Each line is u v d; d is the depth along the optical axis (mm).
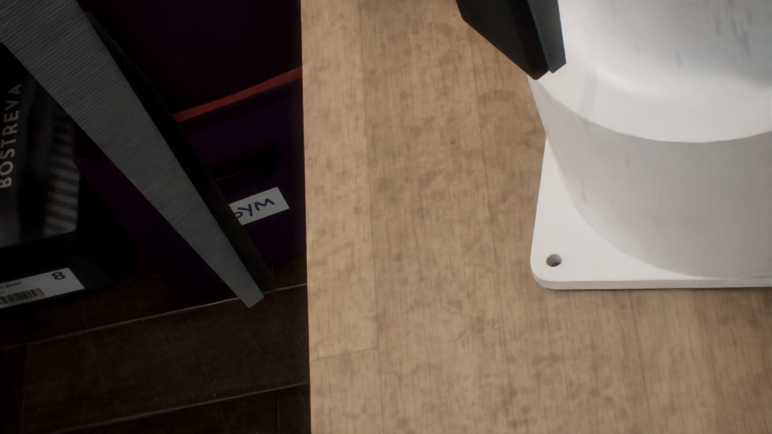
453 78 567
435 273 519
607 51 448
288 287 1736
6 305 1825
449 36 580
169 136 138
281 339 1698
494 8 159
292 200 1682
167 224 1670
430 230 530
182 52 1844
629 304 491
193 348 1725
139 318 1771
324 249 539
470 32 578
